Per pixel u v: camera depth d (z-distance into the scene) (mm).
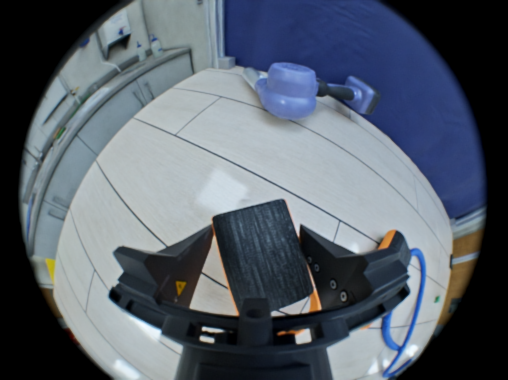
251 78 211
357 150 209
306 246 102
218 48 246
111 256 112
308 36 165
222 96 237
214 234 114
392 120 213
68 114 270
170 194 153
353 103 202
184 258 74
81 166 375
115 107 440
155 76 552
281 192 164
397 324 78
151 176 161
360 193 173
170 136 189
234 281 93
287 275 94
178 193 155
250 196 160
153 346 71
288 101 156
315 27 136
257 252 100
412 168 225
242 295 88
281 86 144
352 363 61
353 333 91
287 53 231
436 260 120
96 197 138
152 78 544
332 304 59
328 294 65
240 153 182
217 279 123
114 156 170
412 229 155
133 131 194
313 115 232
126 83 402
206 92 243
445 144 107
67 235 97
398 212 166
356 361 61
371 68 150
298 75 126
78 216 119
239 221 109
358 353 70
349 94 175
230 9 140
